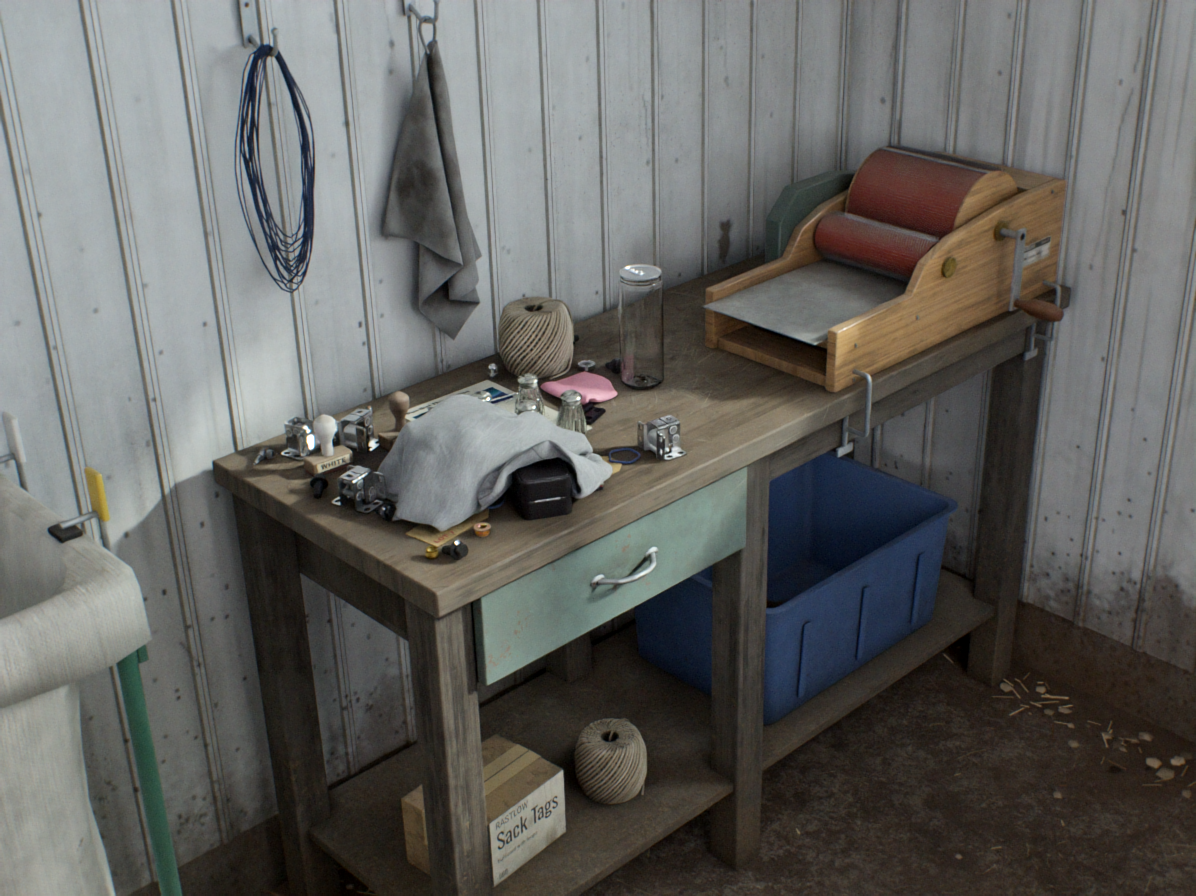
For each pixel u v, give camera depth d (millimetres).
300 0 2111
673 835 2684
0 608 1746
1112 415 2772
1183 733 2884
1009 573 2940
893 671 2787
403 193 2305
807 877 2585
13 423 1733
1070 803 2733
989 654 3015
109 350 2078
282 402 2297
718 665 2455
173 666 2310
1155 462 2740
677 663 2763
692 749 2604
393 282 2370
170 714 2334
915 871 2591
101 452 2117
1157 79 2508
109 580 1536
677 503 2160
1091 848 2630
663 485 2105
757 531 2339
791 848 2648
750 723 2488
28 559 1665
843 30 2907
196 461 2226
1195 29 2436
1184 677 2843
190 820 2424
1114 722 2933
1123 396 2743
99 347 2066
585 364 2452
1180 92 2487
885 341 2392
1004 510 2874
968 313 2531
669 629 2743
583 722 2677
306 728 2380
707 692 2731
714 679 2473
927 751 2870
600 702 2726
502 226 2485
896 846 2646
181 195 2079
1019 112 2708
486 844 2130
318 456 2152
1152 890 2538
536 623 2035
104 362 2078
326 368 2333
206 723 2380
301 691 2350
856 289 2492
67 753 1618
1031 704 2989
